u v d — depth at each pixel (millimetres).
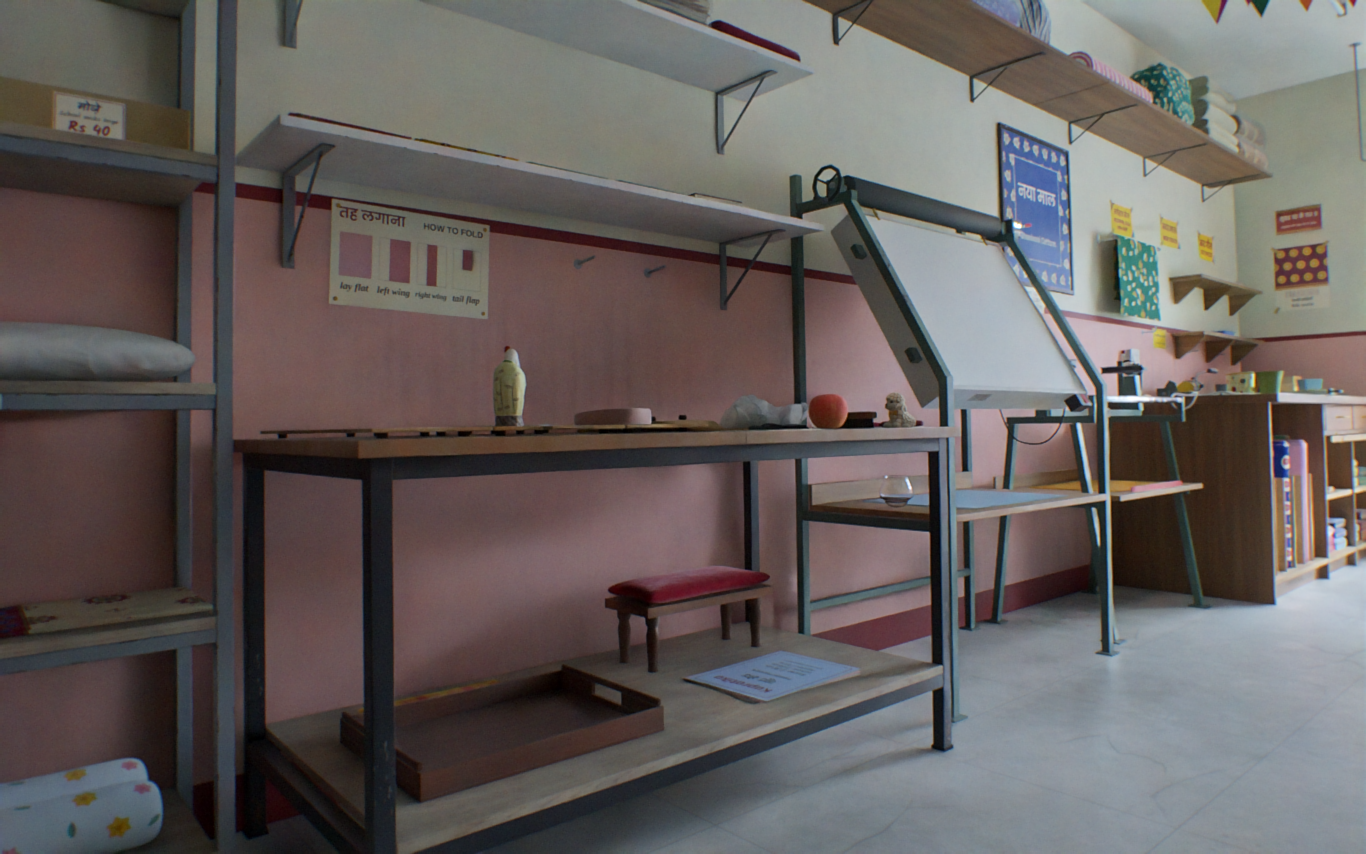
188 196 1618
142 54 1602
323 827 1322
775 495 2650
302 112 1787
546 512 2134
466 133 2026
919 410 3143
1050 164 3833
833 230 2638
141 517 1582
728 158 2568
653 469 2352
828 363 2827
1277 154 5227
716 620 2481
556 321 2169
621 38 2169
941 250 2790
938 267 2706
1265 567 3549
